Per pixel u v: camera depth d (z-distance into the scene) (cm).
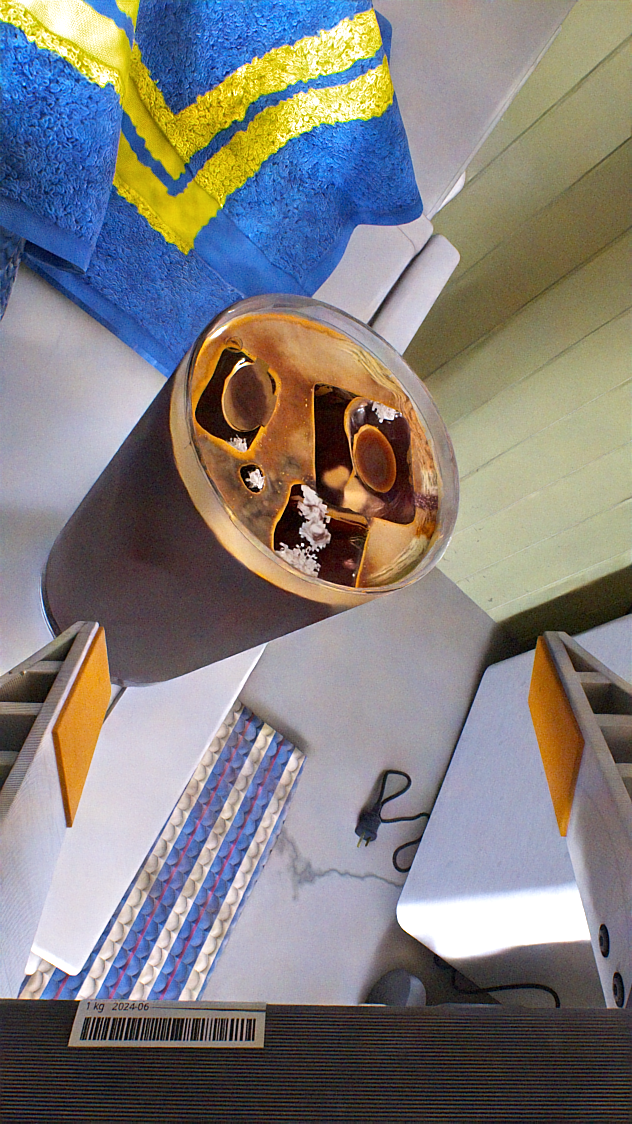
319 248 43.1
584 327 132.6
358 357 26.2
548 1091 8.7
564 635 17.6
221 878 131.9
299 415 24.3
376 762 155.5
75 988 115.5
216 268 40.9
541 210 123.3
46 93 30.0
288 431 23.9
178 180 39.9
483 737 156.5
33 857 13.8
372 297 47.2
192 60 37.4
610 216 120.2
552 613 176.4
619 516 154.0
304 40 37.3
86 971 117.0
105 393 35.9
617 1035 9.2
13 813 12.9
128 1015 9.2
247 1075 8.7
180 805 132.0
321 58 37.8
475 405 149.5
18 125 30.3
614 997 12.8
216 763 137.5
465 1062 8.9
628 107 110.2
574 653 17.1
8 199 31.0
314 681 153.7
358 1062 8.9
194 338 38.9
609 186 117.5
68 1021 9.2
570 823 15.5
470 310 137.8
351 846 147.1
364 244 48.3
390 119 40.2
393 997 134.5
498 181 122.6
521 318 135.5
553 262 127.6
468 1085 8.7
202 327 39.3
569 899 117.4
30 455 33.1
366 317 46.5
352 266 47.1
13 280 32.9
